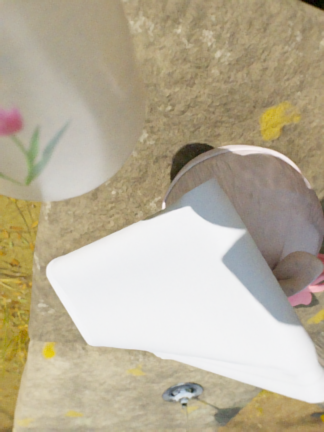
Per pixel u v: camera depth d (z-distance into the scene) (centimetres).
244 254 15.9
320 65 25.0
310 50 24.2
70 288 29.7
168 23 21.8
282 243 22.8
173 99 25.0
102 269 23.9
